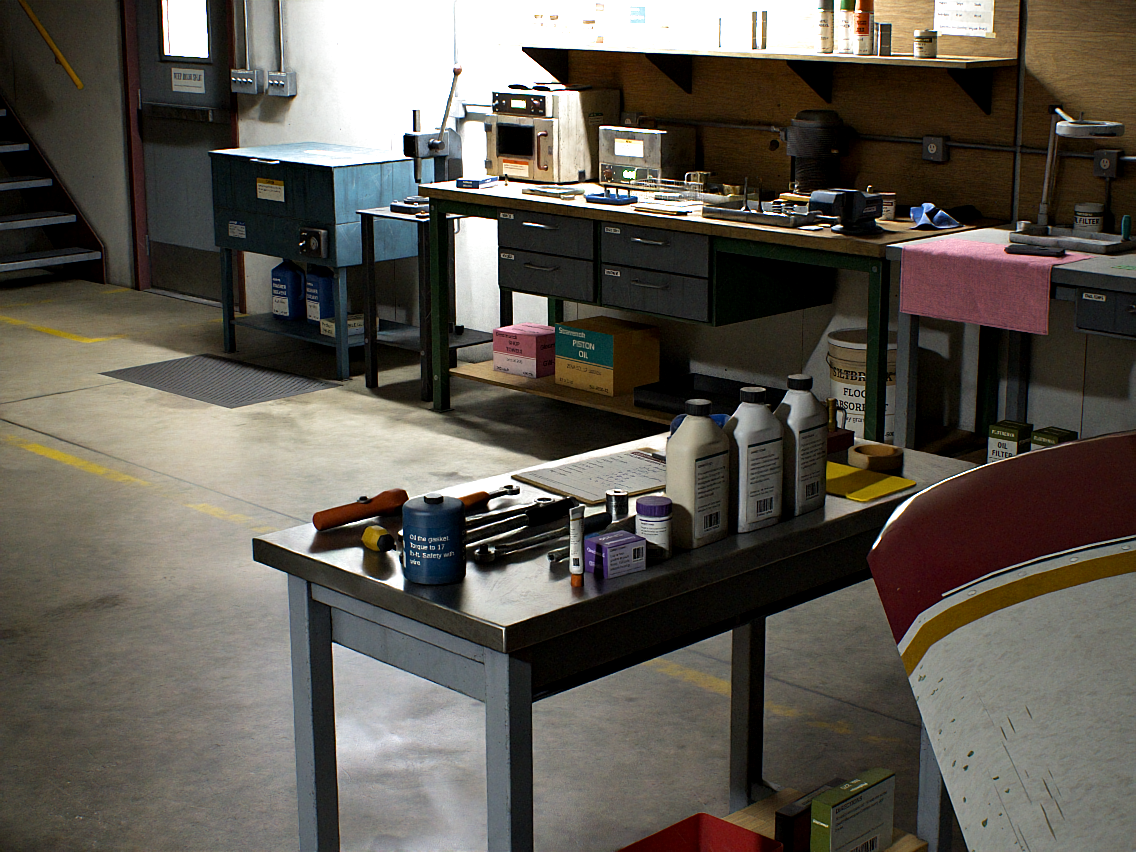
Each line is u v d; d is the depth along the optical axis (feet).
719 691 16.119
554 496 10.890
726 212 21.776
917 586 4.270
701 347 25.504
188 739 15.175
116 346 30.252
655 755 14.847
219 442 24.327
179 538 20.368
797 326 24.272
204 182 33.453
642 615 9.674
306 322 29.387
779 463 10.260
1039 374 21.847
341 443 24.250
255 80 31.245
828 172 22.563
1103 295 18.354
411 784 14.348
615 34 25.540
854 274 23.484
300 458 23.546
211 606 18.255
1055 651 3.784
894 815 13.787
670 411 23.445
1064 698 3.618
